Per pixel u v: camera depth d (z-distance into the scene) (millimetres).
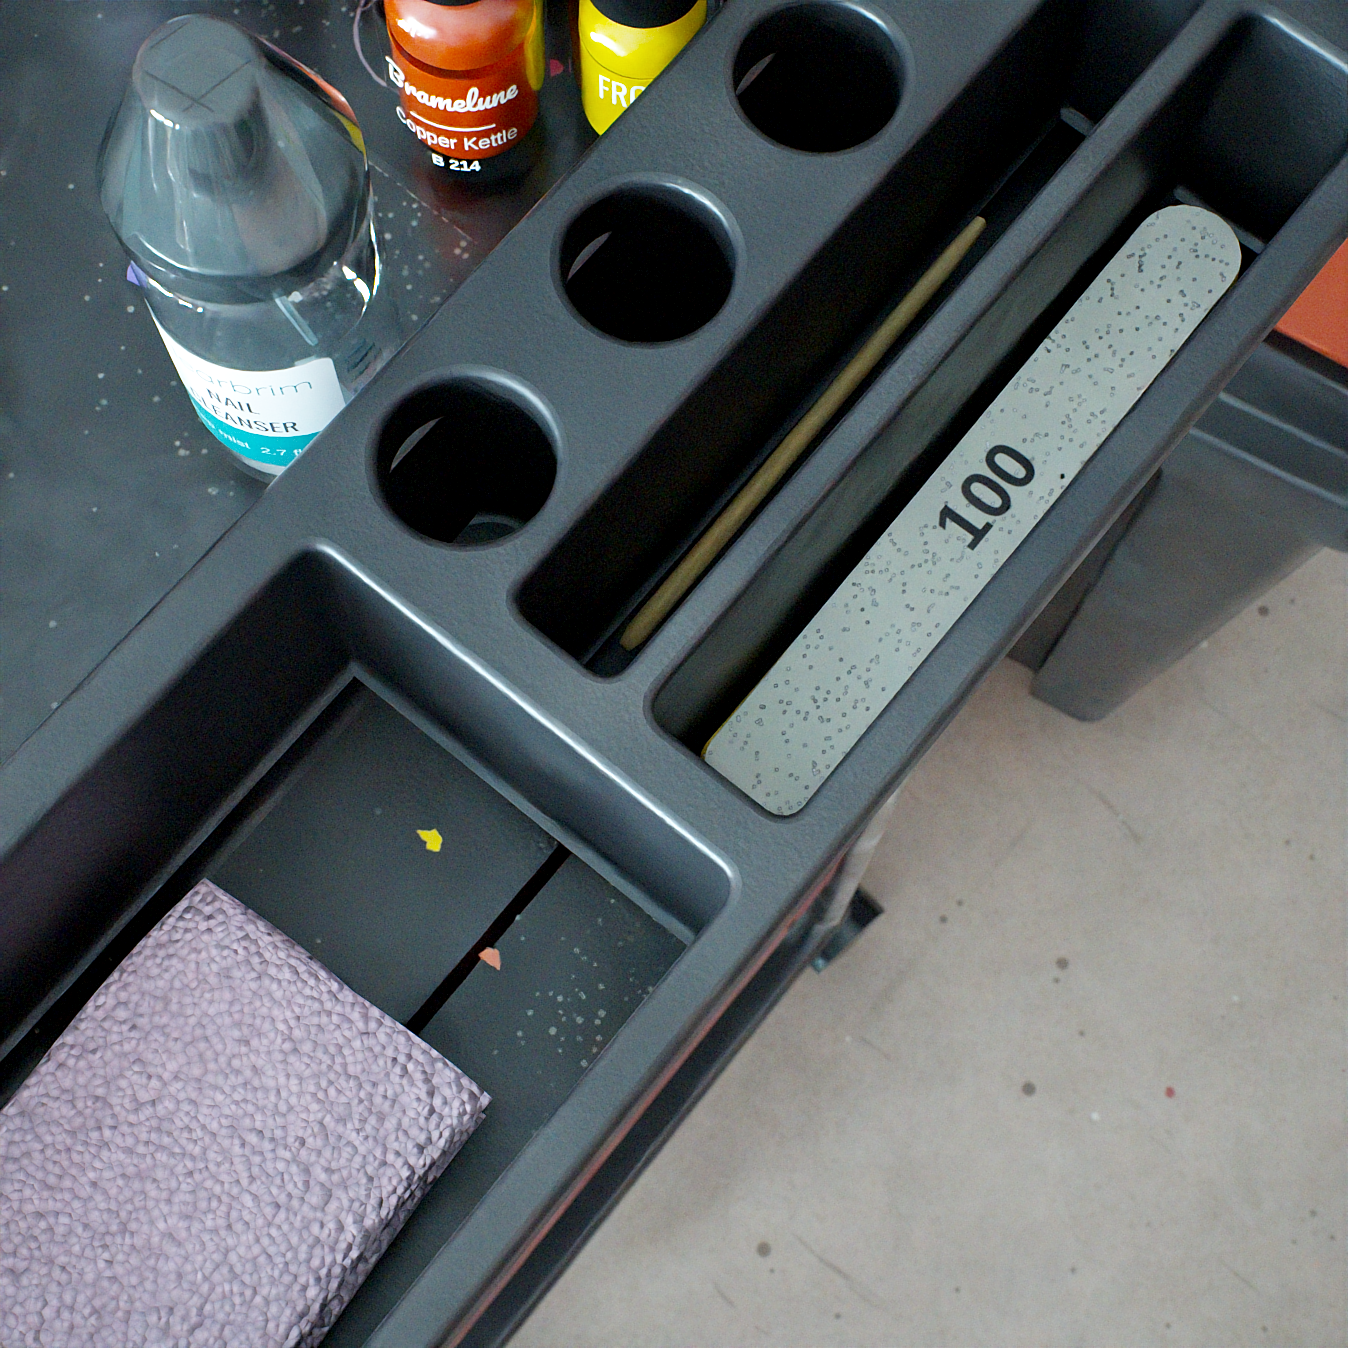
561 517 337
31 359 398
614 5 365
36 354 398
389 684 383
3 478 390
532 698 328
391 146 413
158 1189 345
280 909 382
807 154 358
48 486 390
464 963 379
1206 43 366
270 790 388
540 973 379
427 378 344
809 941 1121
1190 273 402
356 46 420
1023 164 431
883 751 326
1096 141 359
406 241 407
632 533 368
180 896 382
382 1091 351
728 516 391
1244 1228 1176
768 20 369
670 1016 313
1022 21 367
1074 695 1225
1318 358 808
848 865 982
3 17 420
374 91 417
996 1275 1166
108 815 340
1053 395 393
